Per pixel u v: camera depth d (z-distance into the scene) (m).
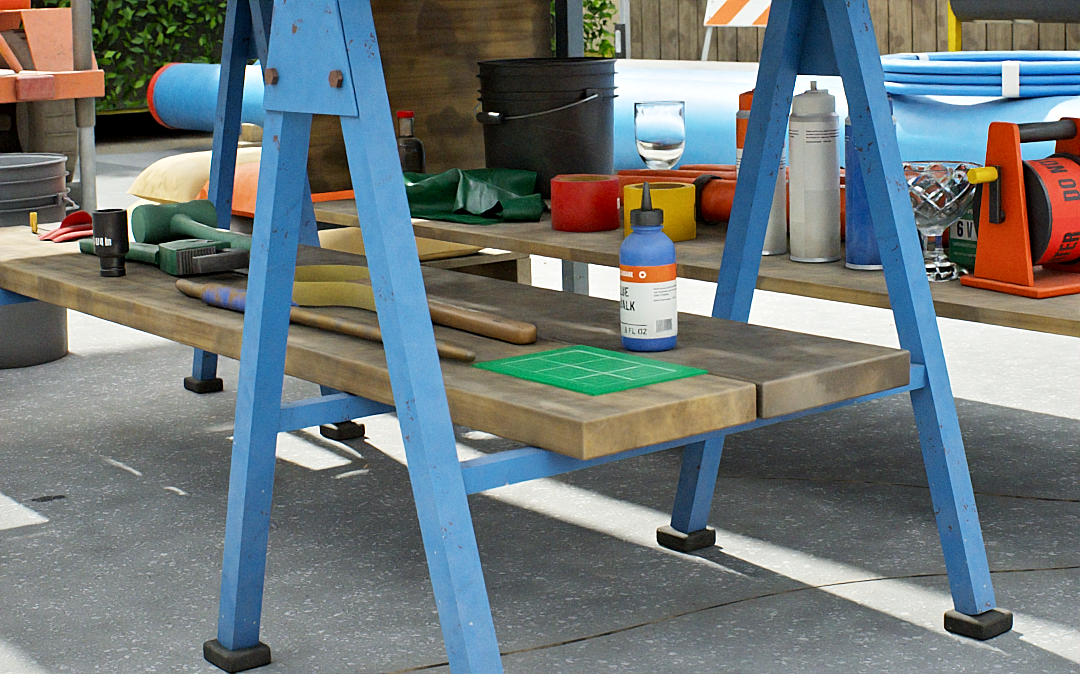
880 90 1.923
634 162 5.620
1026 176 2.158
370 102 1.530
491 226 2.899
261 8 2.826
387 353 1.518
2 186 3.242
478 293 2.160
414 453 1.501
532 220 2.949
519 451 1.564
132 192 3.947
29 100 5.026
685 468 2.167
